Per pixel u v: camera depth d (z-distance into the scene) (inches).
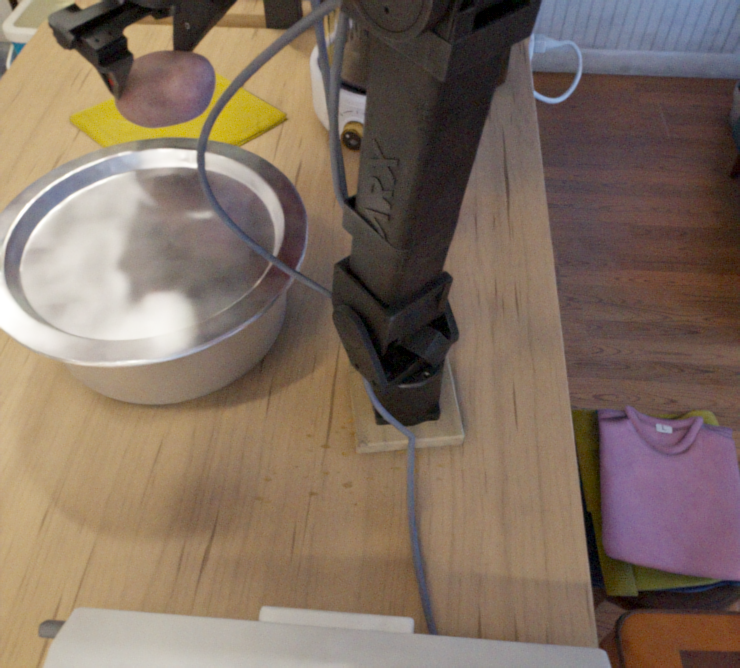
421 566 20.12
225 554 20.37
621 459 32.21
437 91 12.38
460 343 25.14
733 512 30.51
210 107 34.19
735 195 83.80
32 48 37.80
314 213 29.48
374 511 21.17
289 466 22.13
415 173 14.09
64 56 37.28
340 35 12.89
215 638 16.74
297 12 38.20
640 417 33.88
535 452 22.39
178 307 21.12
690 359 68.77
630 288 74.63
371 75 13.40
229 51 37.49
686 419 33.76
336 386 24.01
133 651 16.31
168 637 16.71
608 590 29.45
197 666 16.08
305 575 19.98
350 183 30.67
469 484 21.71
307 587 19.77
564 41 42.23
